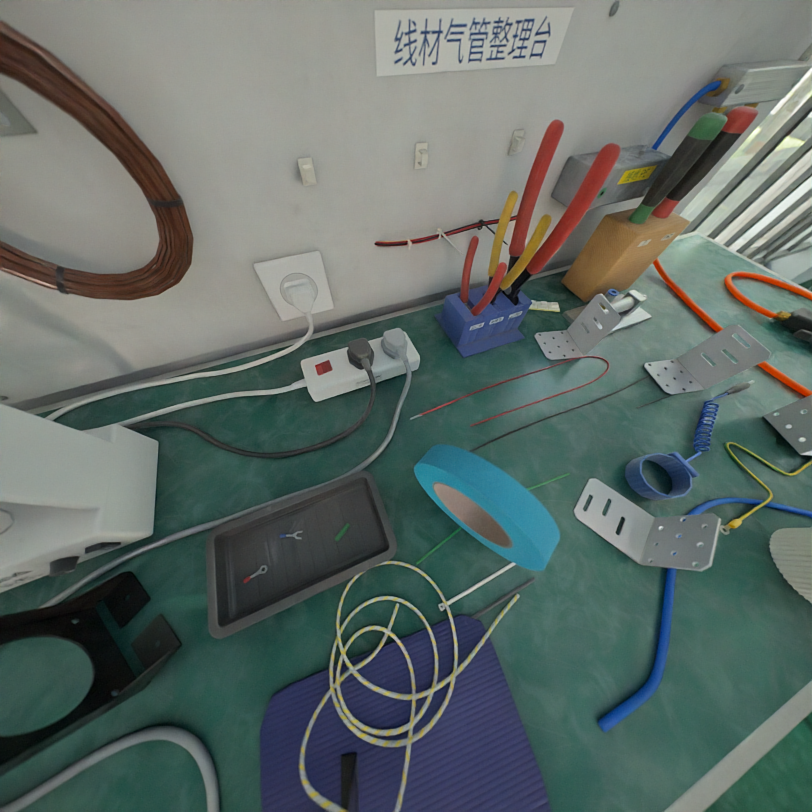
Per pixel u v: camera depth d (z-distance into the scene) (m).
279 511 0.256
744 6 0.268
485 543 0.241
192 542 0.257
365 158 0.253
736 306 0.449
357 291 0.378
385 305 0.421
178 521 0.267
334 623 0.227
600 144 0.332
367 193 0.279
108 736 0.192
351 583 0.239
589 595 0.239
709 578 0.246
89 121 0.157
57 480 0.195
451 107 0.246
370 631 0.224
